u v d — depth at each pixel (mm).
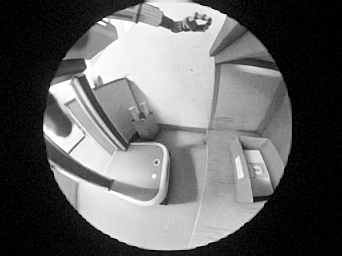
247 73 363
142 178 414
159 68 623
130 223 316
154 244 199
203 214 233
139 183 389
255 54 60
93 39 136
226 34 84
